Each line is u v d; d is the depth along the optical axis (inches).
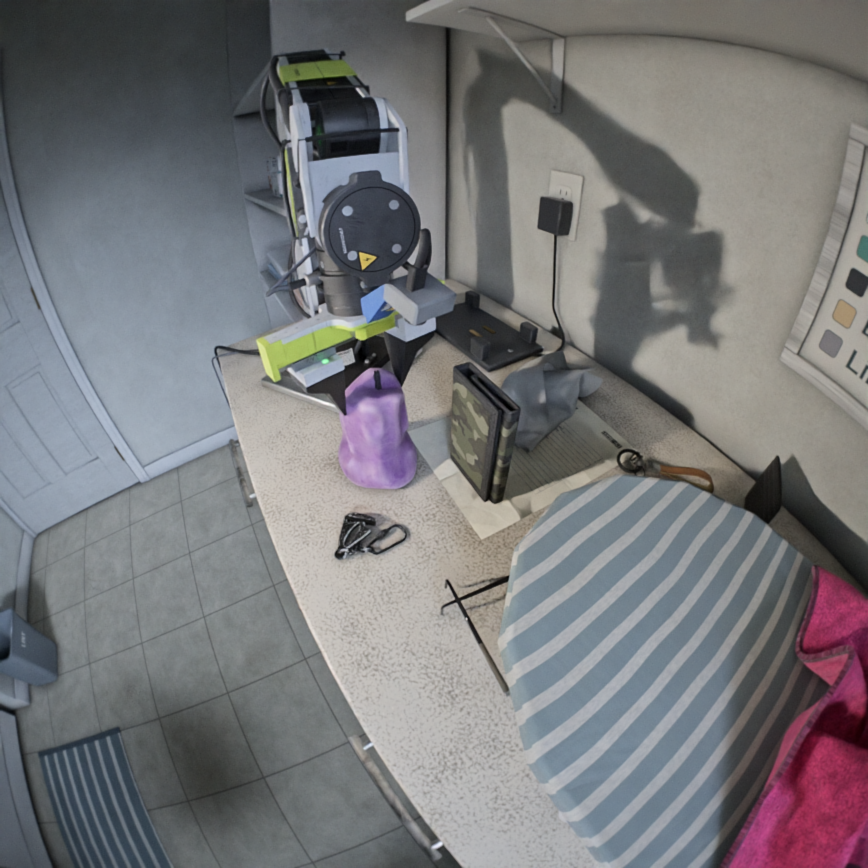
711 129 10.91
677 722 5.86
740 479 16.48
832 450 11.97
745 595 7.89
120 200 33.47
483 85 20.43
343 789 29.37
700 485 16.19
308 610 12.44
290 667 40.00
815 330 11.00
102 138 26.00
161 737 29.83
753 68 7.04
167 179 36.10
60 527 50.82
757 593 7.85
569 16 10.14
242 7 22.42
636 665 7.06
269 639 42.46
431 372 22.96
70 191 27.44
